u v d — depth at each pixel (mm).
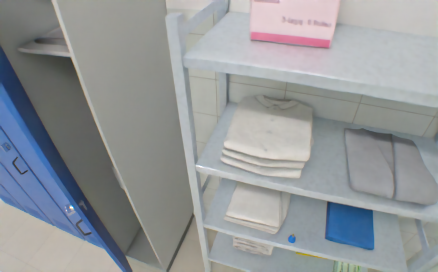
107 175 1305
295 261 1363
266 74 595
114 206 1406
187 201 1680
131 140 939
